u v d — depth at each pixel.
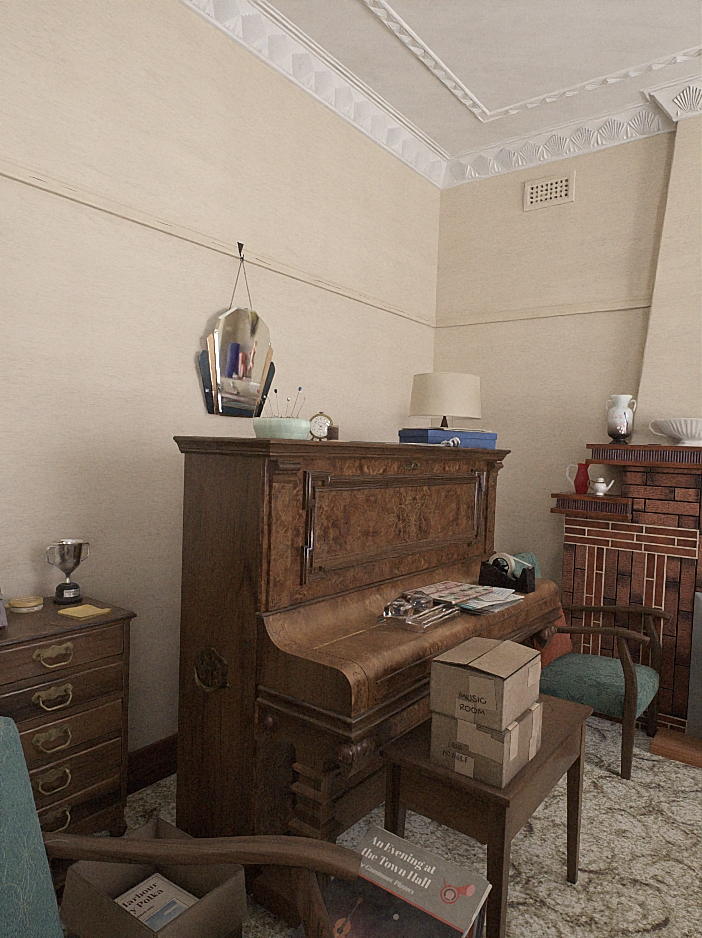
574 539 3.167
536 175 3.500
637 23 2.492
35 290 1.936
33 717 1.630
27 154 1.894
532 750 1.550
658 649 2.891
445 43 2.661
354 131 3.160
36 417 1.960
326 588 1.875
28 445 1.944
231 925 1.565
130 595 2.265
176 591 2.428
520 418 3.574
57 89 1.955
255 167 2.638
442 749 1.494
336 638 1.739
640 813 2.282
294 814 1.846
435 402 3.240
